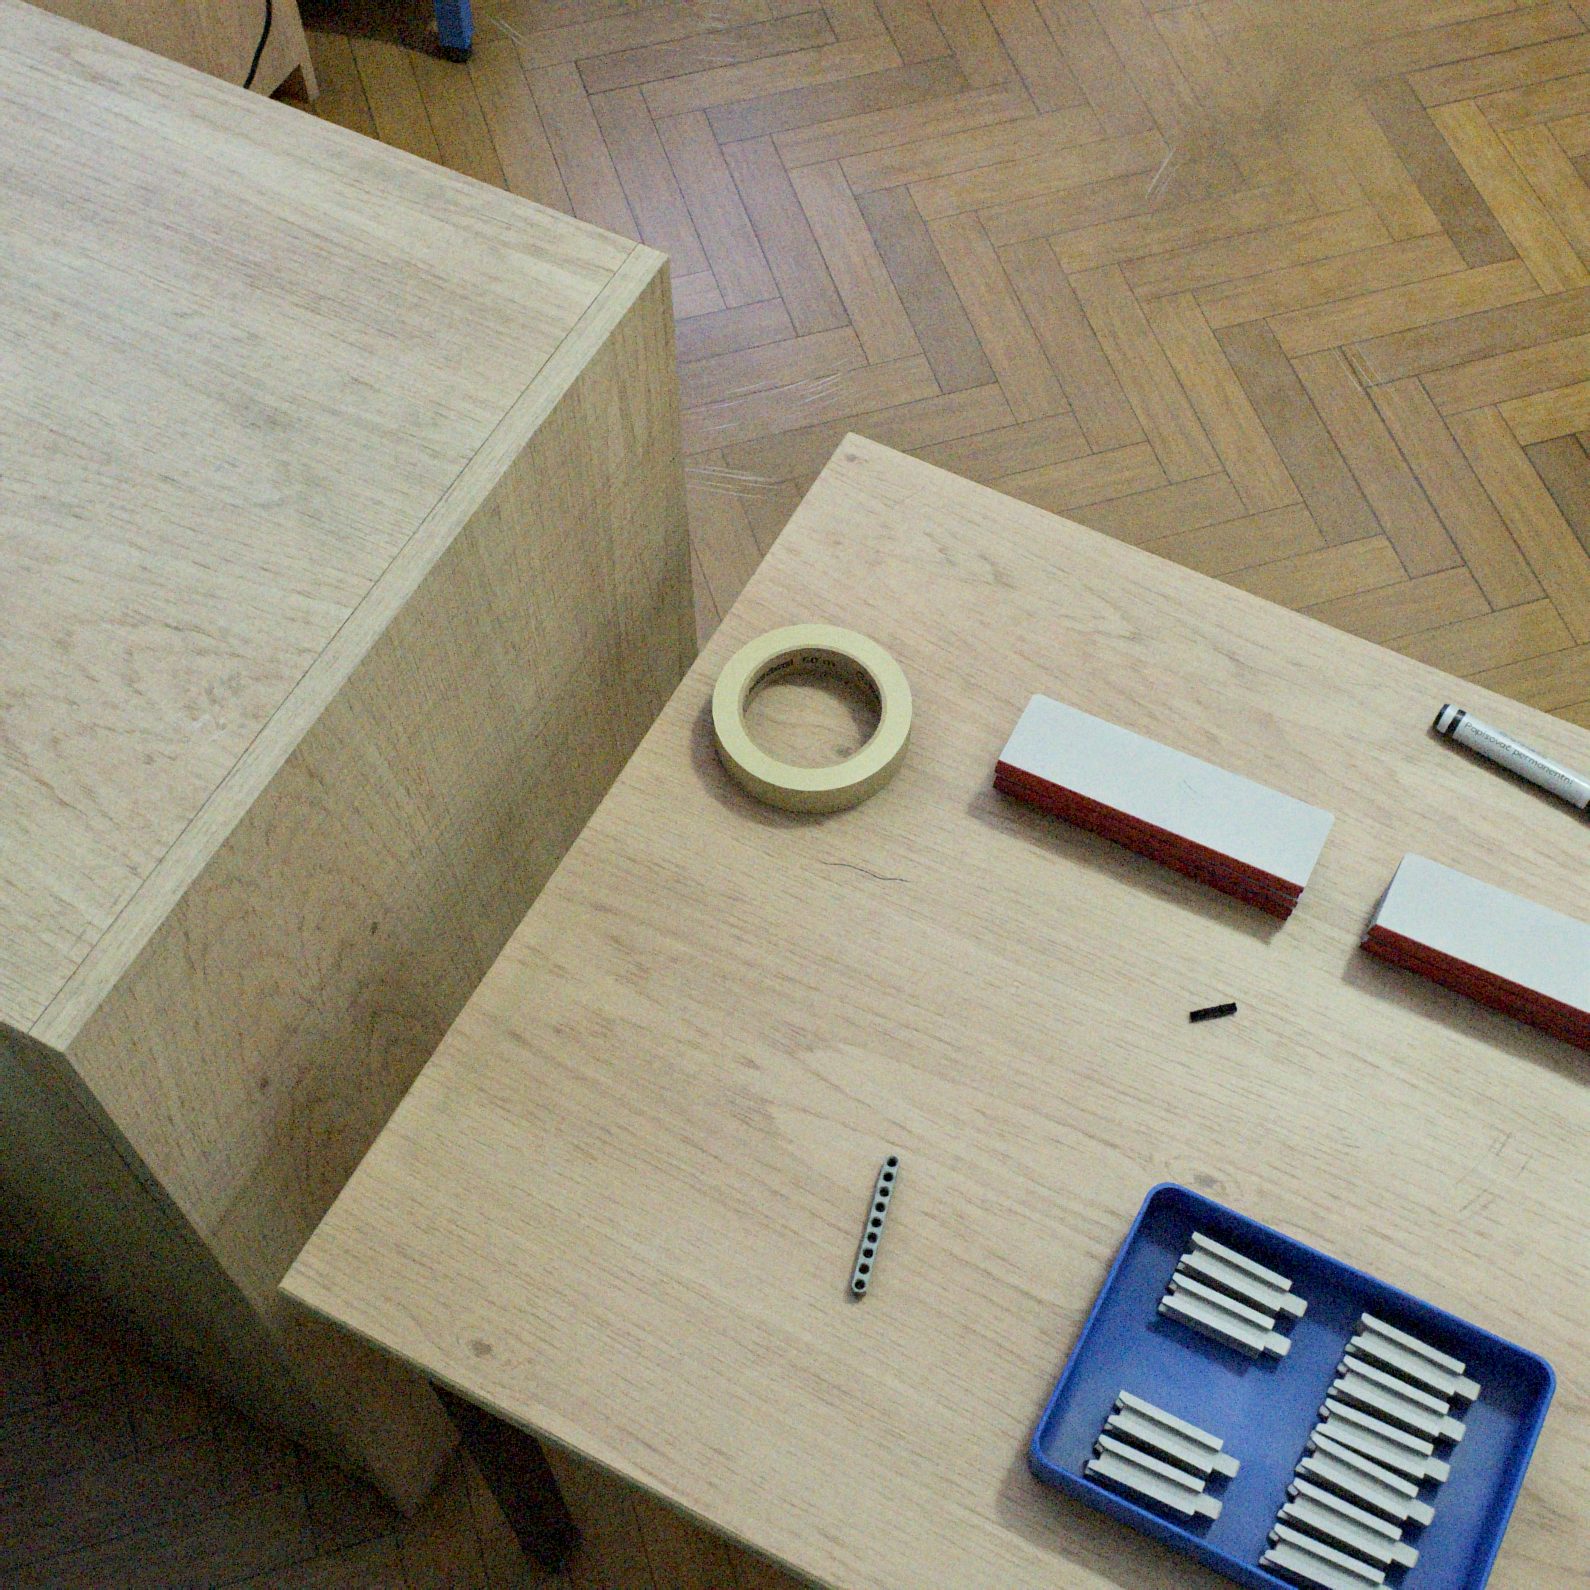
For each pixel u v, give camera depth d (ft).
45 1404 5.641
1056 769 3.738
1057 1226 3.449
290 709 3.156
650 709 4.516
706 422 7.302
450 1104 3.548
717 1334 3.359
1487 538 7.072
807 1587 5.421
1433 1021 3.631
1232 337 7.503
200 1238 3.559
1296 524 7.098
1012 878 3.764
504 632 3.645
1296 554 7.036
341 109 8.045
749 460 7.221
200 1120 3.363
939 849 3.792
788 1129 3.529
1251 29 8.285
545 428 3.451
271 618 3.237
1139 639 4.017
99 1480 5.544
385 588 3.265
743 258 7.678
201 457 3.390
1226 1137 3.525
